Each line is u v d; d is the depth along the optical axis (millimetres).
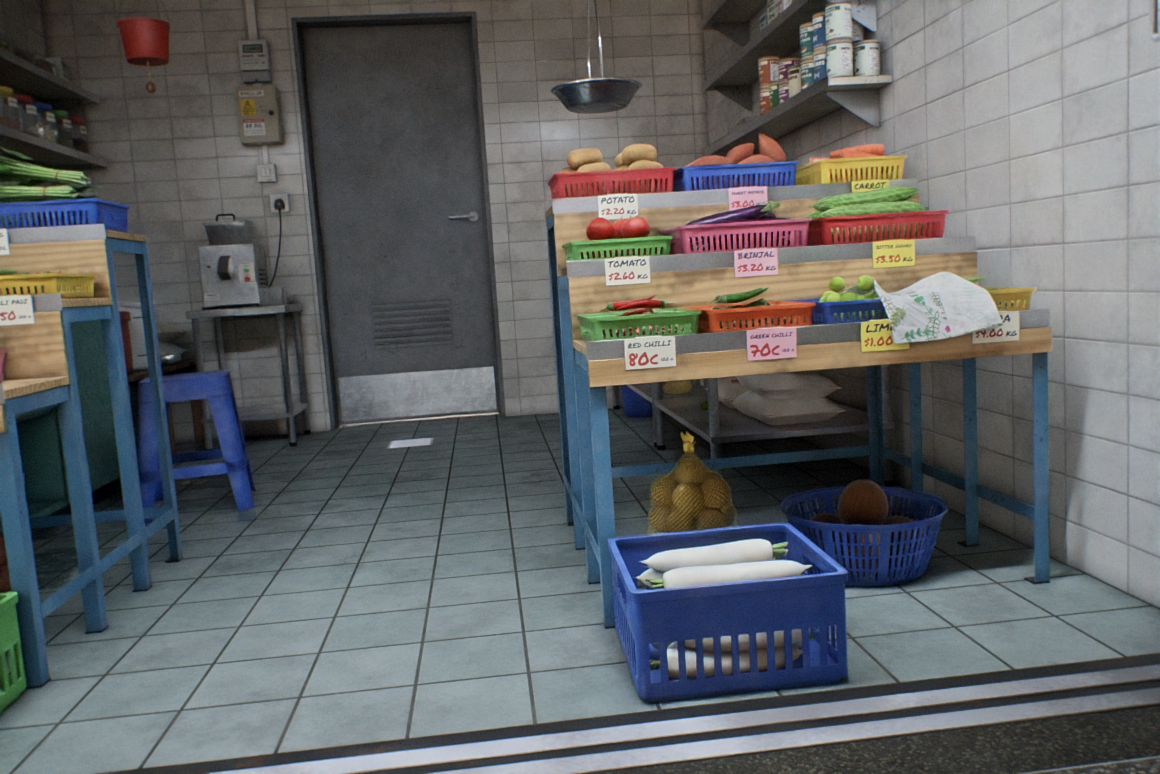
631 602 1527
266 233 4682
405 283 4889
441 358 4950
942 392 2566
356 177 4806
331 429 4821
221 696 1659
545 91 4760
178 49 4547
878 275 2123
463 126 4838
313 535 2733
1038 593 1900
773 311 1853
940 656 1632
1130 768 1246
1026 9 2054
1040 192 2054
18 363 1939
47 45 4481
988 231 2274
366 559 2452
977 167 2301
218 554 2594
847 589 1995
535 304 4867
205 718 1575
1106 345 1875
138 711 1619
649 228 2152
